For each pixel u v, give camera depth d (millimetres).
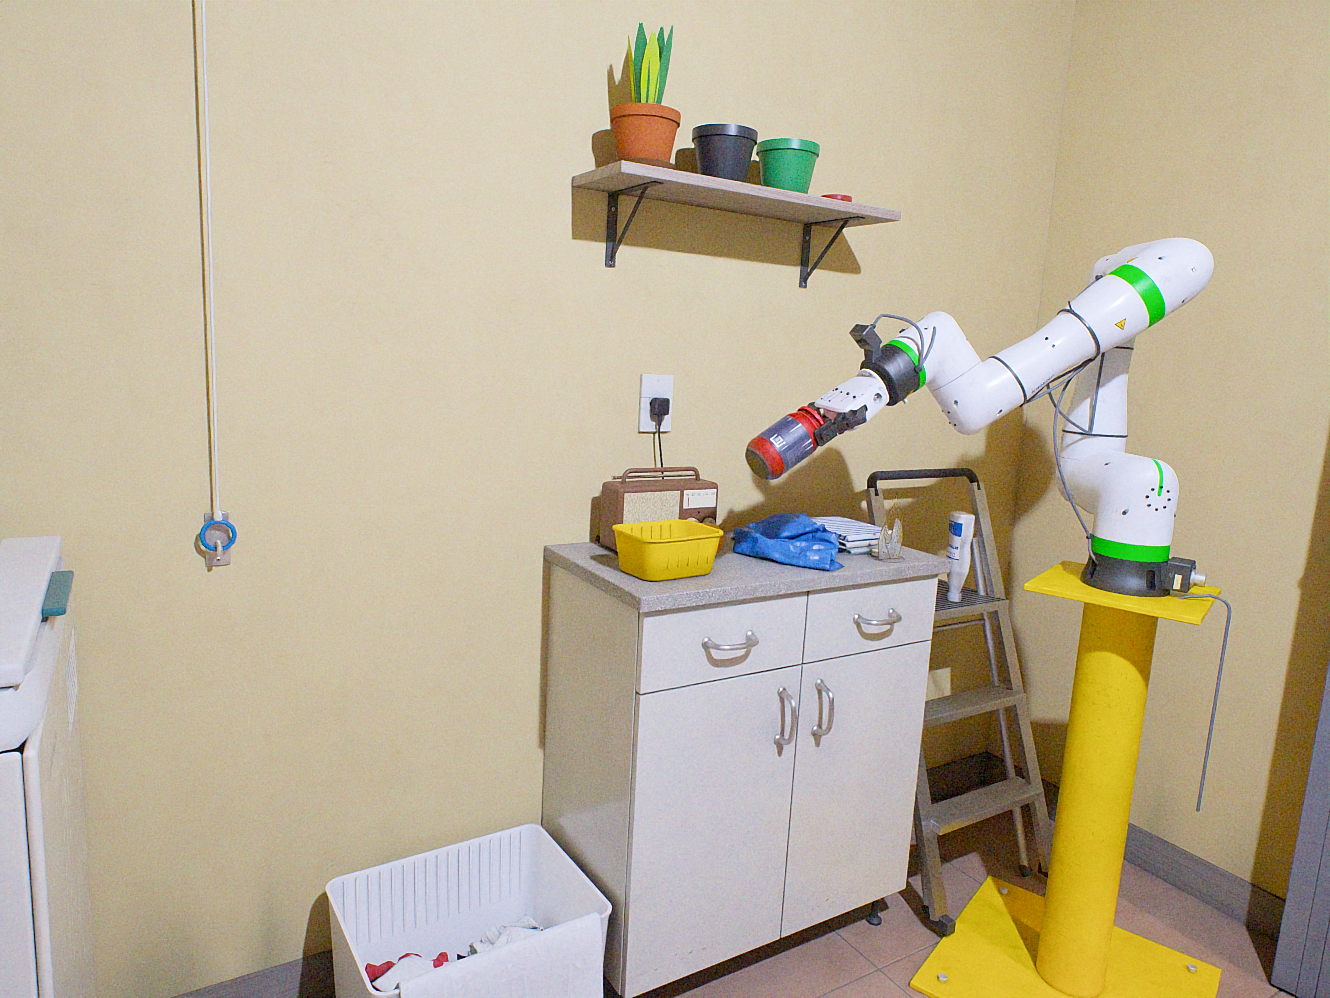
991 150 2242
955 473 2230
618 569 1587
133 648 1395
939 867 1949
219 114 1339
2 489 1272
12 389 1260
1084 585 1668
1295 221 1902
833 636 1686
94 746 1389
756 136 1679
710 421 1916
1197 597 1596
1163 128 2134
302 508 1496
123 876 1442
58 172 1247
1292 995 1808
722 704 1566
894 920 1982
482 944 1629
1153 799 2221
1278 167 1926
